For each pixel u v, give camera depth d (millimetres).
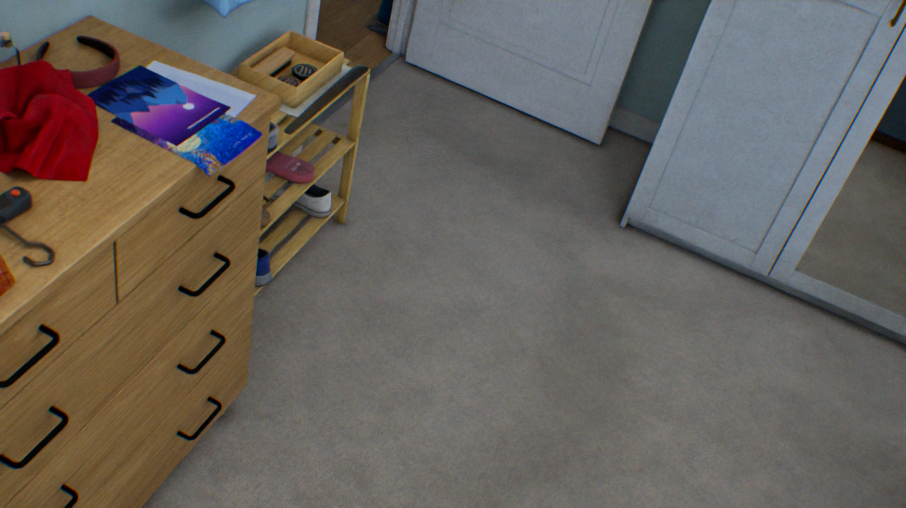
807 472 2473
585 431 2442
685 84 2764
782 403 2655
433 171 3187
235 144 1578
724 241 2990
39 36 1706
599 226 3130
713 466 2430
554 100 3488
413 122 3392
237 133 1594
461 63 3588
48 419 1420
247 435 2231
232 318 1951
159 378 1737
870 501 2434
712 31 2645
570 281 2888
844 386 2758
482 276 2828
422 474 2243
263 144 1740
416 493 2199
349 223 2898
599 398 2540
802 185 2775
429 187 3115
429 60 3646
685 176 2934
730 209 2928
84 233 1340
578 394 2537
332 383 2404
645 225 3144
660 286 2952
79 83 1596
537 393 2512
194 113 1610
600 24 3250
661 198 3012
